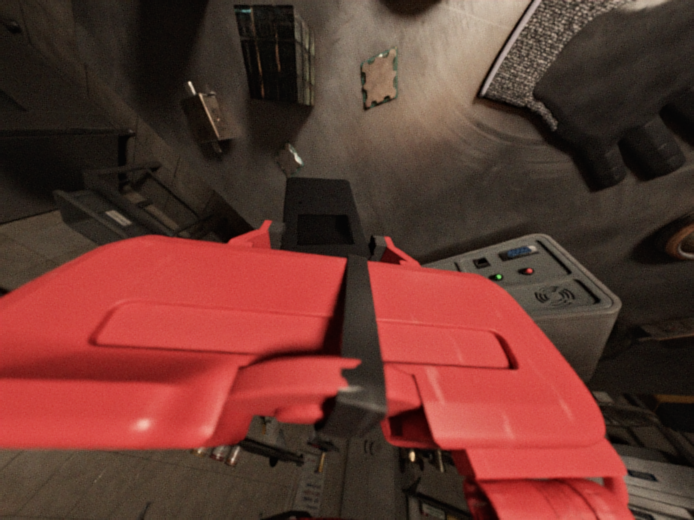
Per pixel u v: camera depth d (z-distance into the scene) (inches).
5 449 34.07
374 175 10.36
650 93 6.13
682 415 51.35
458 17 6.28
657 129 6.62
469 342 2.58
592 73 6.15
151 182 58.84
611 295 6.77
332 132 9.48
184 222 68.22
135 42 9.04
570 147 7.68
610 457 2.16
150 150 50.82
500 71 6.64
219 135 10.13
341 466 90.33
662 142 6.78
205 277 2.59
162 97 10.43
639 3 5.21
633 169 7.64
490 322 2.81
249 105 9.61
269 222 4.76
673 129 6.71
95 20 8.85
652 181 7.74
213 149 11.76
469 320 2.77
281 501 65.42
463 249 12.03
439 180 9.71
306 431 82.34
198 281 2.52
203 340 2.03
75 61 40.28
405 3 6.36
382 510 72.30
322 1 6.77
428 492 78.64
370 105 8.31
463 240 11.61
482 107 7.55
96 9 8.57
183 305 2.28
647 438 57.89
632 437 59.48
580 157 7.80
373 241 5.11
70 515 36.53
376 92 7.94
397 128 8.70
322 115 9.10
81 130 38.11
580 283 7.53
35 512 34.18
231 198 14.08
